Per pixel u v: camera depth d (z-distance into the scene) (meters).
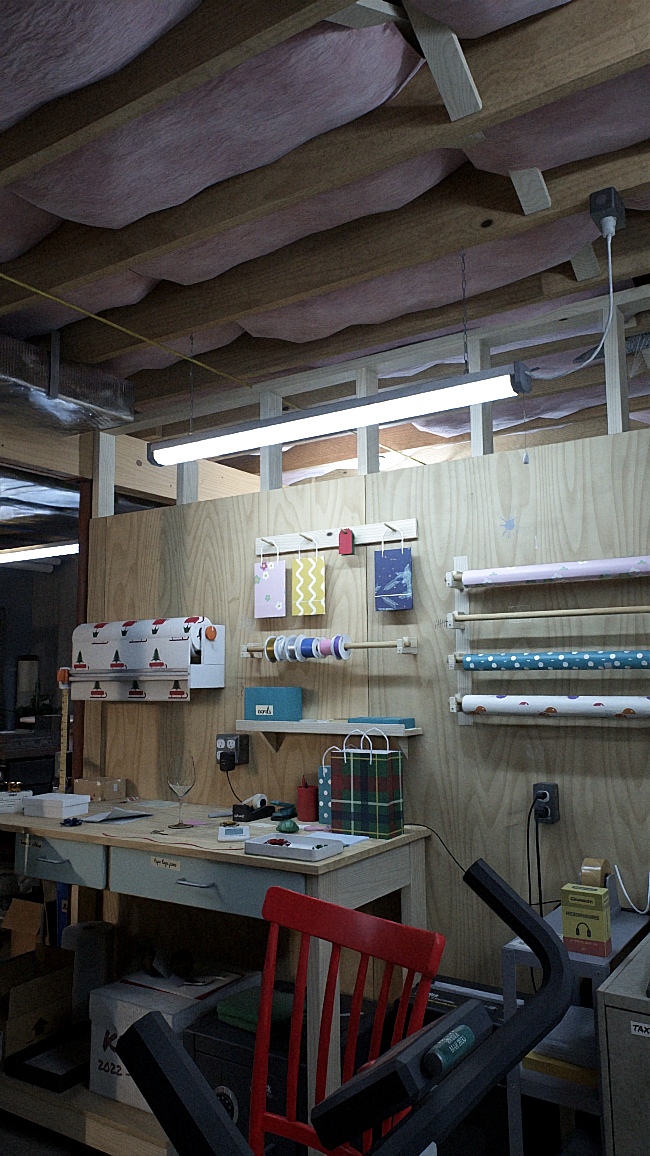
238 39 1.437
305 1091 2.045
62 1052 2.712
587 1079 1.799
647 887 2.163
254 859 2.111
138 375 3.276
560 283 2.360
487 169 1.971
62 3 1.357
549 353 2.811
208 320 2.536
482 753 2.439
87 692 3.169
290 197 1.884
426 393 2.079
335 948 1.640
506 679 2.421
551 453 2.413
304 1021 2.283
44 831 2.549
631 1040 1.608
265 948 2.790
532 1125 1.986
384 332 2.667
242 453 4.020
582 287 2.338
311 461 4.284
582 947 1.828
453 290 2.383
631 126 1.738
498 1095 1.989
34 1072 2.537
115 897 3.187
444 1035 0.584
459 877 2.442
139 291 2.563
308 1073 2.002
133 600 3.291
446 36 1.531
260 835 2.395
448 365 2.987
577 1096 1.762
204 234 2.037
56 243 2.319
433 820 2.504
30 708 6.399
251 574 2.977
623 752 2.226
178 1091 0.424
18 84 1.550
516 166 1.892
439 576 2.570
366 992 2.572
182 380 3.141
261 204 1.918
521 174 1.911
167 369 3.190
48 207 2.005
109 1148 2.325
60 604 7.142
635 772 2.205
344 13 1.409
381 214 2.225
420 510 2.628
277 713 2.722
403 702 2.596
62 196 1.950
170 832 2.460
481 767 2.437
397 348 2.748
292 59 1.546
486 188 2.061
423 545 2.611
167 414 3.303
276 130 1.729
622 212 1.909
